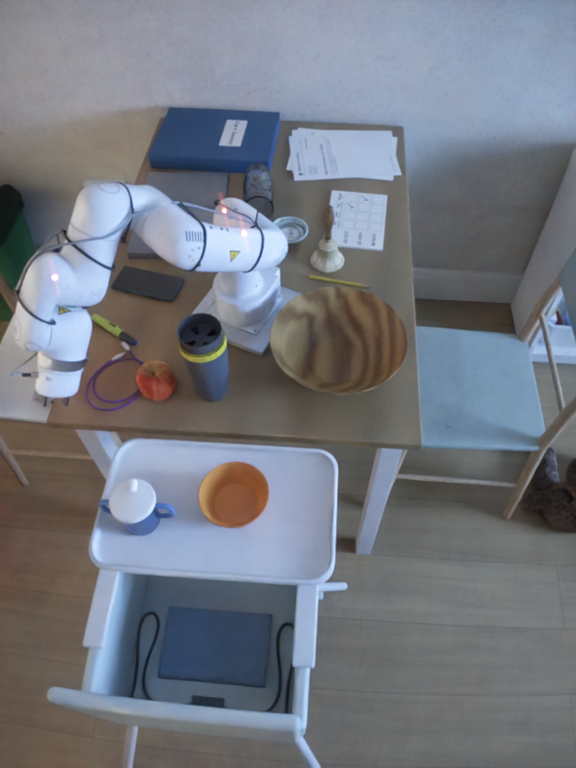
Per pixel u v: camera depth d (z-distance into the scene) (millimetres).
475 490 1872
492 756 1435
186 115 1695
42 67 1646
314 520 1026
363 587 1697
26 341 921
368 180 1592
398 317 1200
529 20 1447
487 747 1449
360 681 1554
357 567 1730
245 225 1044
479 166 1853
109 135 1847
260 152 1587
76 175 1984
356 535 1786
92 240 864
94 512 1825
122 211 871
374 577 1714
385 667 1574
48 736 1452
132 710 723
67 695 730
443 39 1524
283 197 1549
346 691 1539
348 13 1487
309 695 1533
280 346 1186
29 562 1731
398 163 1637
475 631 1626
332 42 1560
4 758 1415
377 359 1212
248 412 1166
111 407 1172
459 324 2268
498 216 2009
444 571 1724
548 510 1751
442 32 1508
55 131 1839
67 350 966
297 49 1584
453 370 1584
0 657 1567
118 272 1388
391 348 1196
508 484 1639
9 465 1746
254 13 1503
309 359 1235
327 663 1580
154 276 1366
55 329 936
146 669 1067
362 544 1682
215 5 1487
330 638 1617
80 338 971
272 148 1618
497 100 1660
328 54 1590
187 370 1090
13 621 1628
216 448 1101
